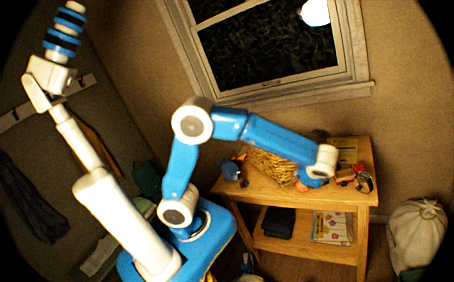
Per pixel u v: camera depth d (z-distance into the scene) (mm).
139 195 1920
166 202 600
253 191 1011
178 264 584
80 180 496
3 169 981
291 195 902
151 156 2066
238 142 1511
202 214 738
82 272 1293
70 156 1443
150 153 2058
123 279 611
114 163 1605
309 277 1230
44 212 1138
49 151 1323
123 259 677
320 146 525
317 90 1030
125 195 499
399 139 1003
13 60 1112
